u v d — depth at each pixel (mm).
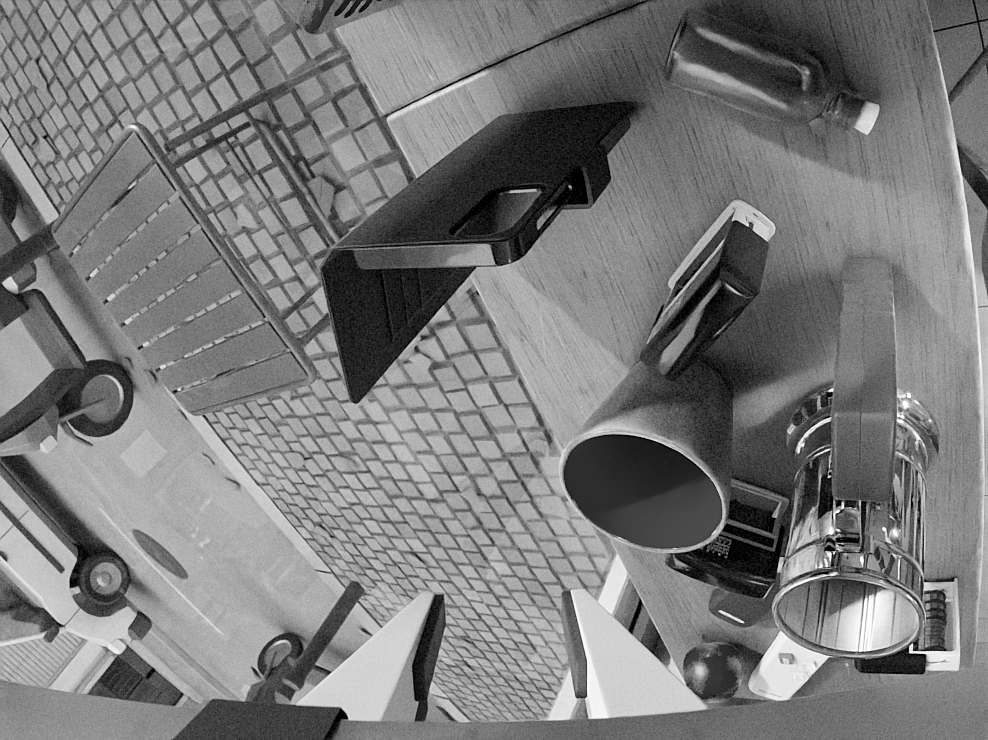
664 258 391
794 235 345
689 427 364
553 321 460
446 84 378
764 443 447
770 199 338
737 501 494
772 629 580
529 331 475
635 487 447
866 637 334
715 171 342
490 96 370
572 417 513
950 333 335
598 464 439
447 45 359
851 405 248
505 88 363
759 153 325
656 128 341
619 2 305
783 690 605
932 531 427
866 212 317
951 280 316
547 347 478
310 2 270
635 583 622
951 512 409
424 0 345
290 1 275
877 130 289
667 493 442
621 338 444
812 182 321
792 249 350
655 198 368
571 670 105
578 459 419
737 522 456
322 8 270
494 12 335
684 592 599
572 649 103
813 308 367
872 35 262
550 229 413
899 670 419
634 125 346
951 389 355
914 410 365
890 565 292
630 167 363
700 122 328
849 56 273
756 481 472
